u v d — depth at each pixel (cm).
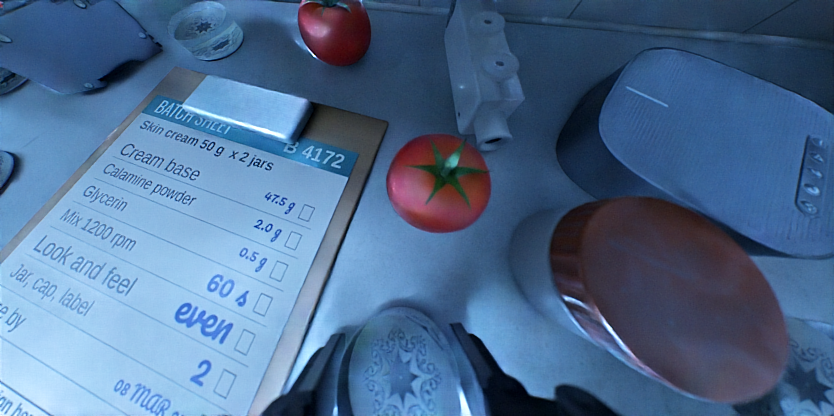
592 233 7.0
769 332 5.9
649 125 10.5
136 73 17.7
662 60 11.9
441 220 8.2
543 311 9.6
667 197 9.3
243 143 14.0
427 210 8.1
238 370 9.4
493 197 12.5
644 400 9.0
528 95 15.2
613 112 10.8
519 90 10.3
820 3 13.7
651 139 10.1
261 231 11.7
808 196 8.8
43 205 12.9
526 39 17.4
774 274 10.5
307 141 13.8
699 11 15.3
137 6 21.3
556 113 14.5
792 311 9.9
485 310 10.4
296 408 5.6
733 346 5.8
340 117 14.5
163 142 14.2
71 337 10.2
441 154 8.9
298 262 11.0
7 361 9.9
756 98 10.8
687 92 11.1
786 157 9.5
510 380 5.8
